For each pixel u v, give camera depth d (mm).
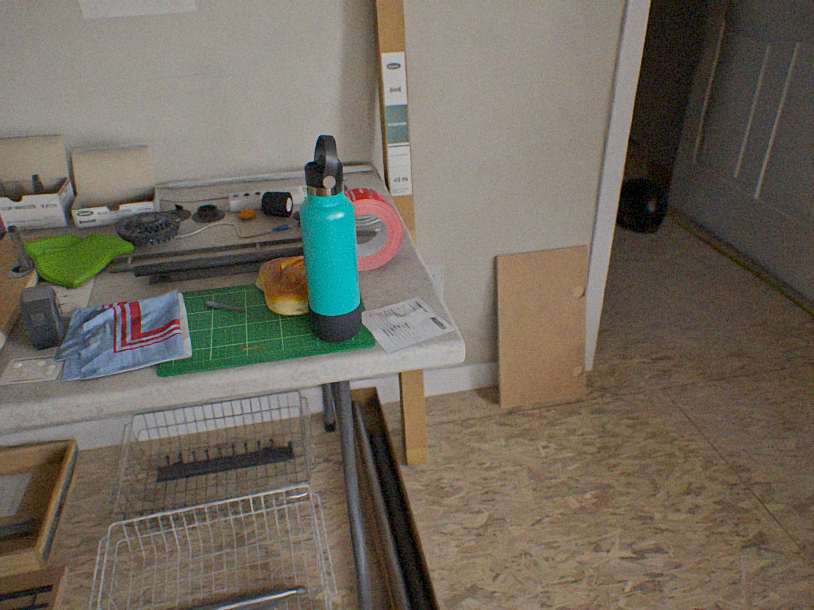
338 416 1220
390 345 978
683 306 2433
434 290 1110
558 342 1947
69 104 1430
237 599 1429
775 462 1785
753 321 2345
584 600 1453
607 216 1844
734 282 2570
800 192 2390
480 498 1694
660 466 1777
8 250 1211
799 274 2443
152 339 983
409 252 1223
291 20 1439
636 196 2859
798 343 2232
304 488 1731
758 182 2572
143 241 1235
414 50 1525
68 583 1510
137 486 1746
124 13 1366
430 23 1503
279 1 1416
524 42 1569
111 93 1436
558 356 1961
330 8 1444
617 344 2241
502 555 1551
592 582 1490
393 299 1087
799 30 2296
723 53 2661
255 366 942
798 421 1916
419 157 1656
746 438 1861
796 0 2291
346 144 1600
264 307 1066
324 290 930
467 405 1993
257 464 1789
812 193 2341
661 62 3325
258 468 1792
